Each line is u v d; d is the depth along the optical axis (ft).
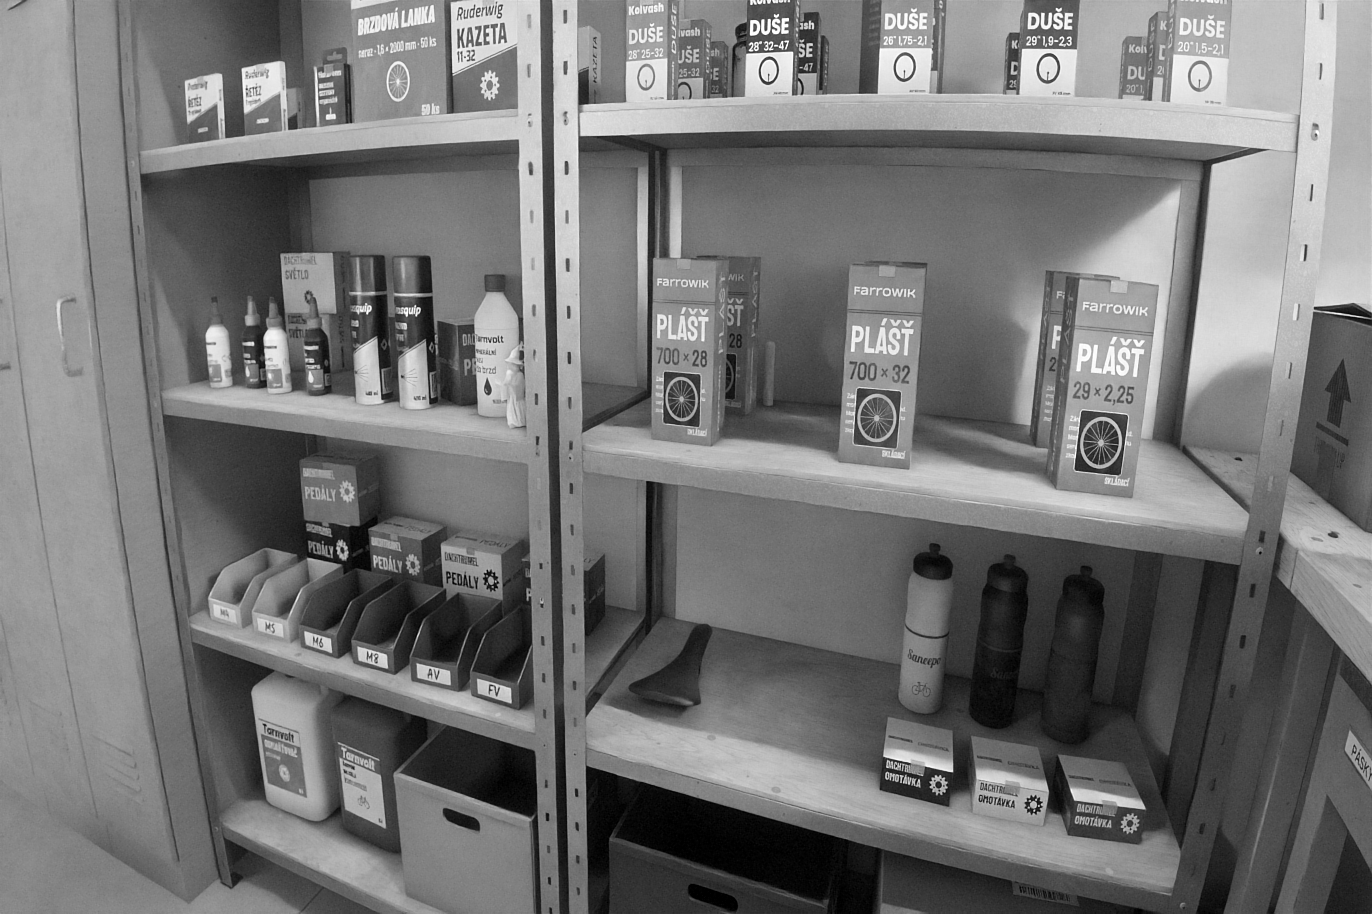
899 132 3.488
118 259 4.315
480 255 5.113
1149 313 2.750
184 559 4.898
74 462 4.508
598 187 4.710
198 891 5.224
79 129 3.983
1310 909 2.380
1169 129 2.418
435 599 4.706
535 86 3.212
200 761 5.126
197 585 5.092
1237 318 3.593
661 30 3.129
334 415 4.020
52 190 4.100
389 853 5.050
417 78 3.628
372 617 4.615
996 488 2.986
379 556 5.368
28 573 5.023
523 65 3.212
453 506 5.626
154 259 4.553
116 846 5.417
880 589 4.576
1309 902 2.378
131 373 4.480
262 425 4.231
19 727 5.590
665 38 3.129
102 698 4.931
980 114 2.636
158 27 4.366
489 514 5.521
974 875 3.693
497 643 4.395
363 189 5.354
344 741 5.003
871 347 3.150
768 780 3.599
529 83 3.219
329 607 4.841
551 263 3.435
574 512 3.572
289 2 5.252
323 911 5.207
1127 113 2.458
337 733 5.023
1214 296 3.616
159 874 5.233
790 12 2.936
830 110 2.820
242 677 5.532
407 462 5.701
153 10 4.314
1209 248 3.581
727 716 4.076
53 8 3.824
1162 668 4.063
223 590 5.011
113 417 4.388
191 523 5.008
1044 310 3.610
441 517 5.688
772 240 4.390
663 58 3.150
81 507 4.571
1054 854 3.134
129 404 4.486
